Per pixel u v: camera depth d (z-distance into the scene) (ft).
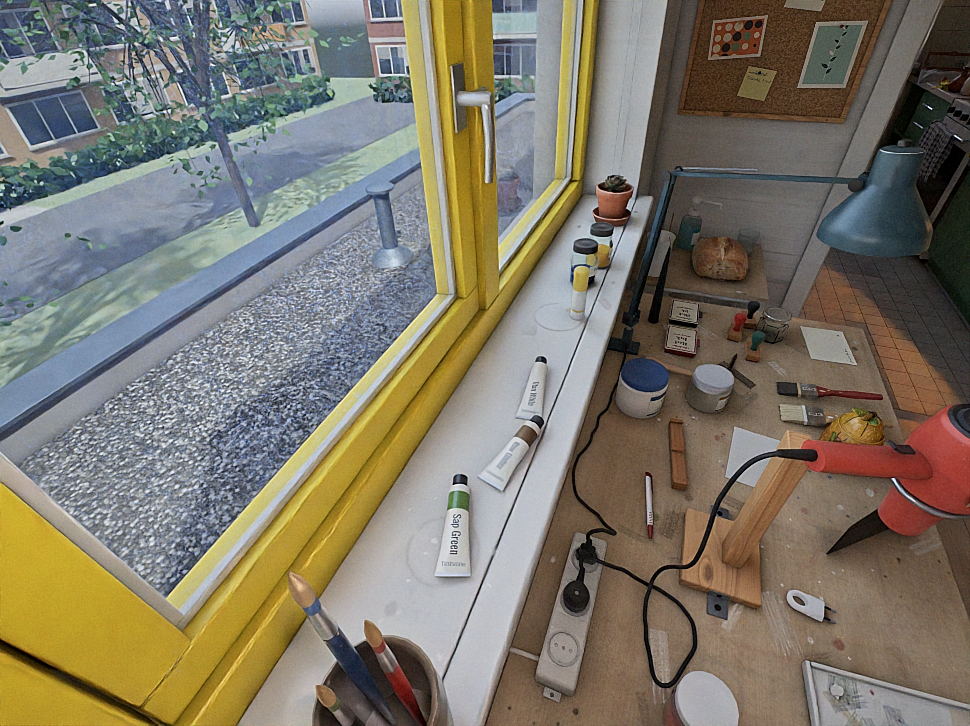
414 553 1.615
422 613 1.457
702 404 3.309
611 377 3.684
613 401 3.474
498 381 2.299
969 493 1.533
